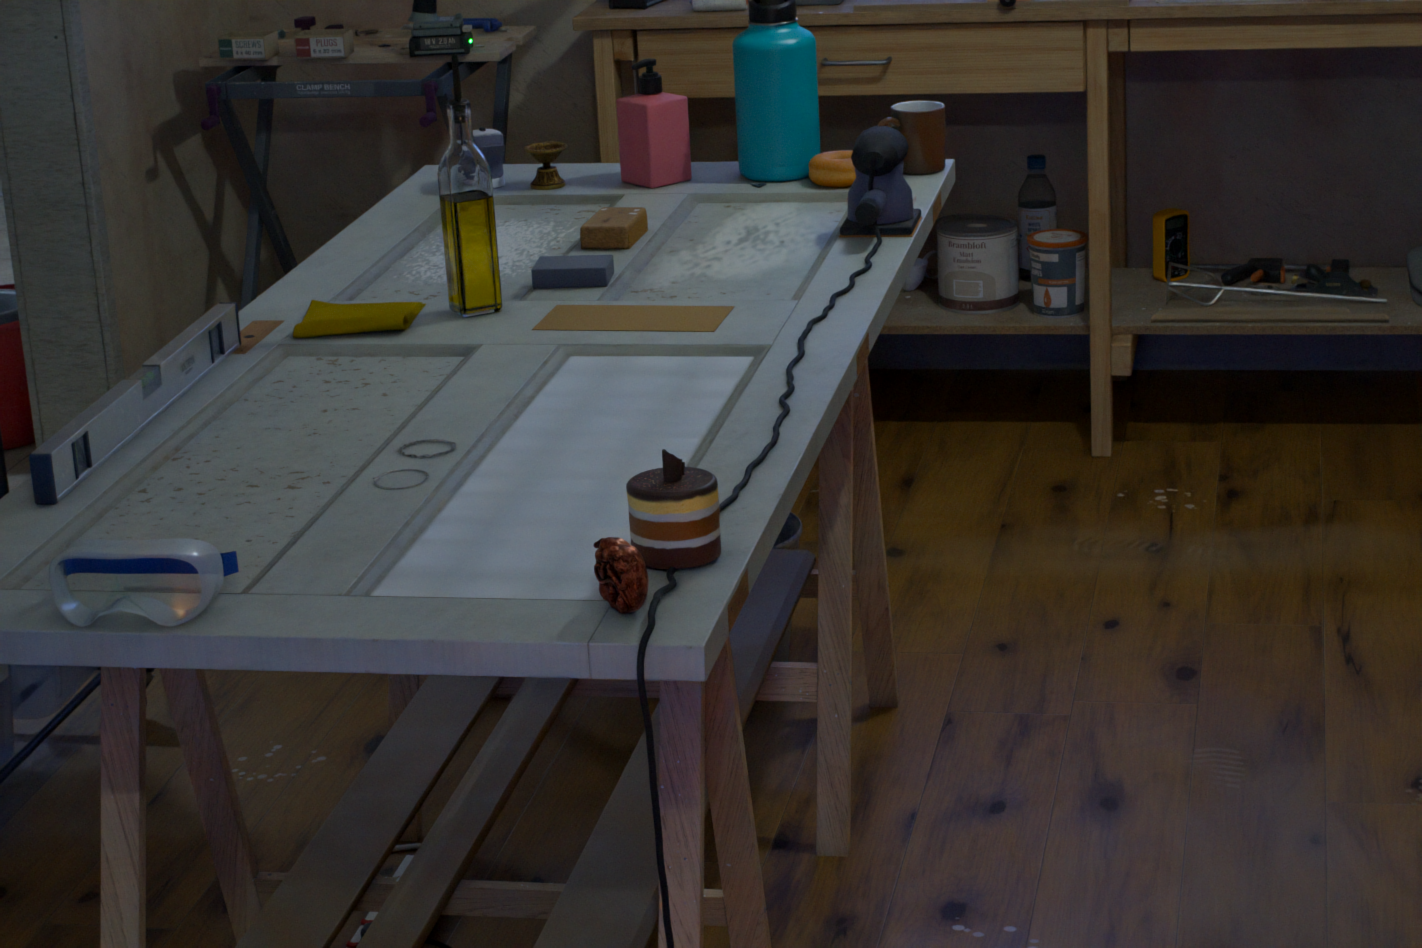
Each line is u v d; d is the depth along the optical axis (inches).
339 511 116.57
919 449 222.13
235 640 104.18
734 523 112.65
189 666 104.87
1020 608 189.49
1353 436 219.50
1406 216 231.59
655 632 102.17
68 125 210.40
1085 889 151.11
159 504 120.01
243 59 223.14
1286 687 174.83
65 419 218.02
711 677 123.54
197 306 233.87
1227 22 206.03
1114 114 229.31
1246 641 182.06
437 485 119.15
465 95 243.21
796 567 169.27
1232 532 200.97
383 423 129.12
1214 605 188.16
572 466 121.75
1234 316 216.18
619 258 153.51
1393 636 181.55
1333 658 178.70
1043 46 208.81
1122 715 172.17
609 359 136.81
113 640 105.13
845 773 156.18
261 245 248.12
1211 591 190.55
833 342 136.05
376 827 139.14
